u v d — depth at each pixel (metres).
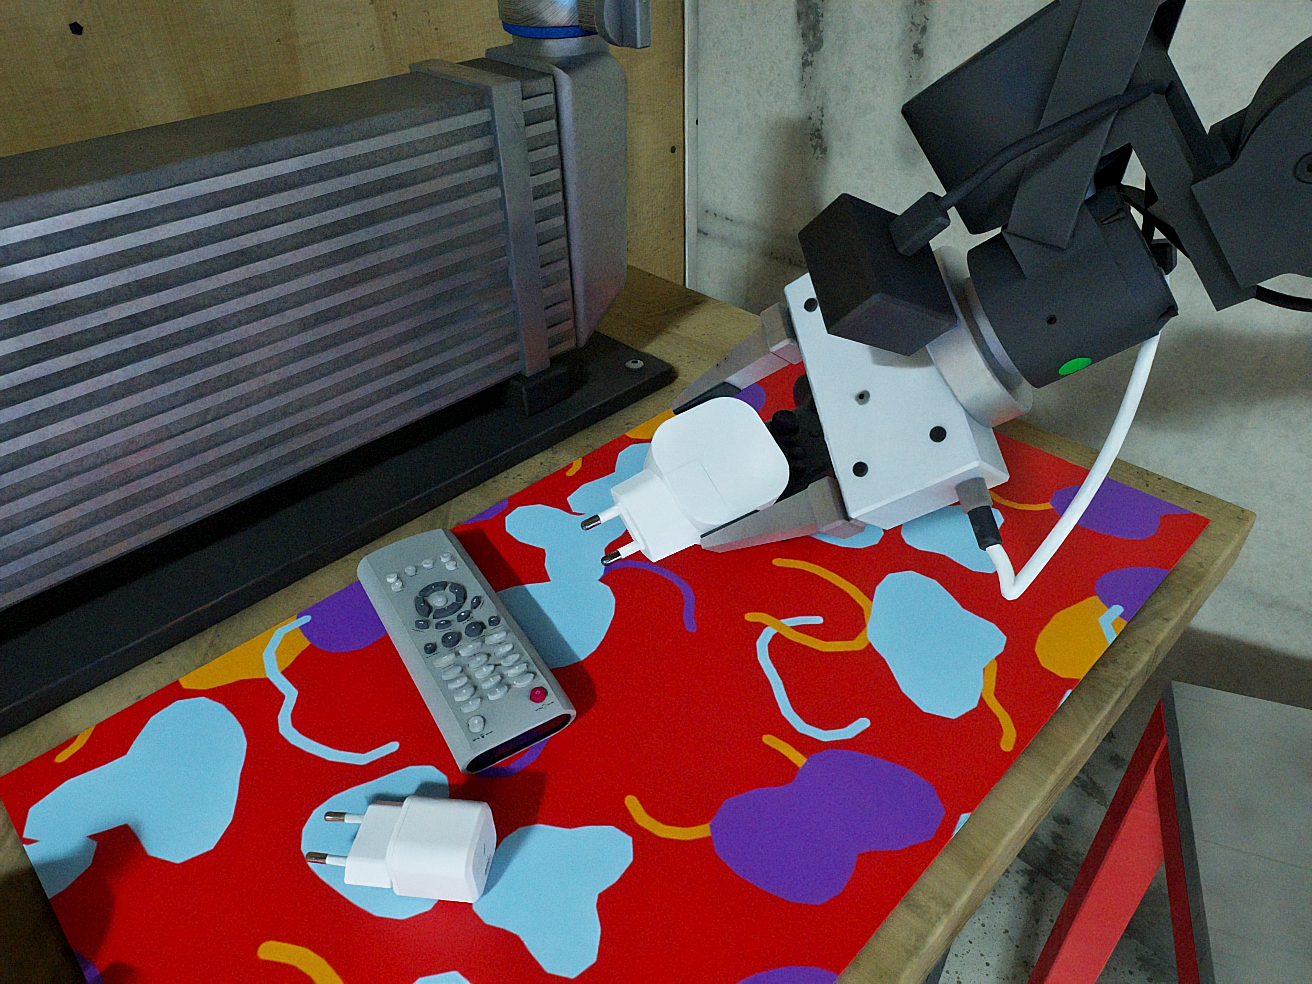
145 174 0.402
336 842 0.376
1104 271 0.300
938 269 0.307
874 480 0.350
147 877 0.366
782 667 0.447
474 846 0.341
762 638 0.463
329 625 0.477
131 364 0.429
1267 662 0.896
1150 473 0.574
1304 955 0.425
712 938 0.341
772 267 1.130
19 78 0.634
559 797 0.391
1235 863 0.461
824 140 0.996
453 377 0.567
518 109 0.516
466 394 0.581
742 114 1.060
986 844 0.373
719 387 0.421
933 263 0.307
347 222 0.478
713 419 0.423
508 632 0.439
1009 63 0.283
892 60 0.900
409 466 0.571
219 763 0.409
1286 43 0.676
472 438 0.595
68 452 0.425
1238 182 0.262
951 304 0.302
